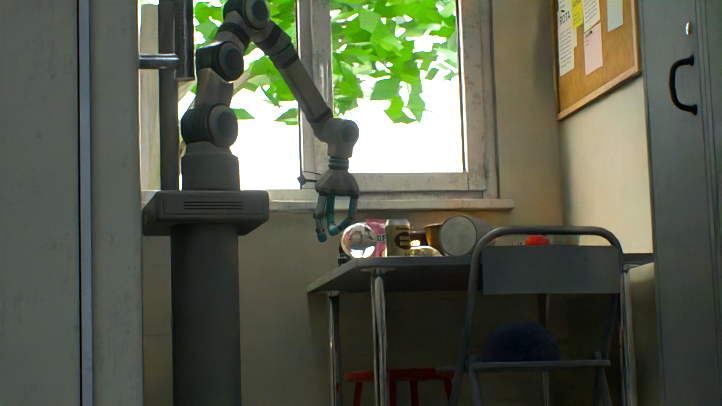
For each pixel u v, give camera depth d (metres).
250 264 4.964
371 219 4.670
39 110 1.667
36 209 1.652
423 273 4.385
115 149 1.675
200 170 4.058
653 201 3.073
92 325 1.654
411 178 5.097
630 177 4.535
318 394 4.942
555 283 3.965
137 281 1.661
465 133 5.159
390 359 4.997
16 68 1.669
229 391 3.988
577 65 4.946
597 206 4.819
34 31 1.678
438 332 5.036
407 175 5.097
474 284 3.965
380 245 4.643
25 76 1.669
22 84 1.668
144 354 4.868
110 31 1.692
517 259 3.955
